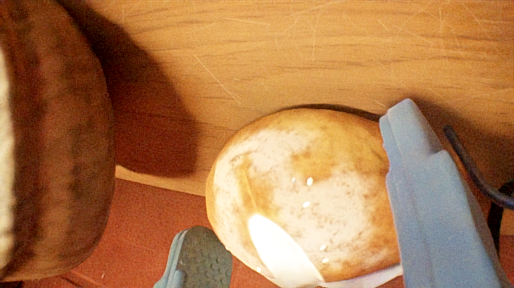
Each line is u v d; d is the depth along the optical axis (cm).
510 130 9.8
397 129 7.7
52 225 8.6
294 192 9.2
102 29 11.2
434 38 8.0
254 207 10.0
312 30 9.1
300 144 9.7
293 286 12.5
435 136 8.6
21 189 7.5
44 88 7.8
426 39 8.1
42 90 7.8
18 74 7.2
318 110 10.8
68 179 8.5
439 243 5.1
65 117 8.3
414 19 7.7
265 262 10.6
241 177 10.3
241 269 20.7
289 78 11.1
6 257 7.6
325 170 9.1
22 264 9.1
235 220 10.4
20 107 7.2
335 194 8.9
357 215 8.9
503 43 7.2
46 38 8.0
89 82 9.1
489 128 10.1
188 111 14.5
